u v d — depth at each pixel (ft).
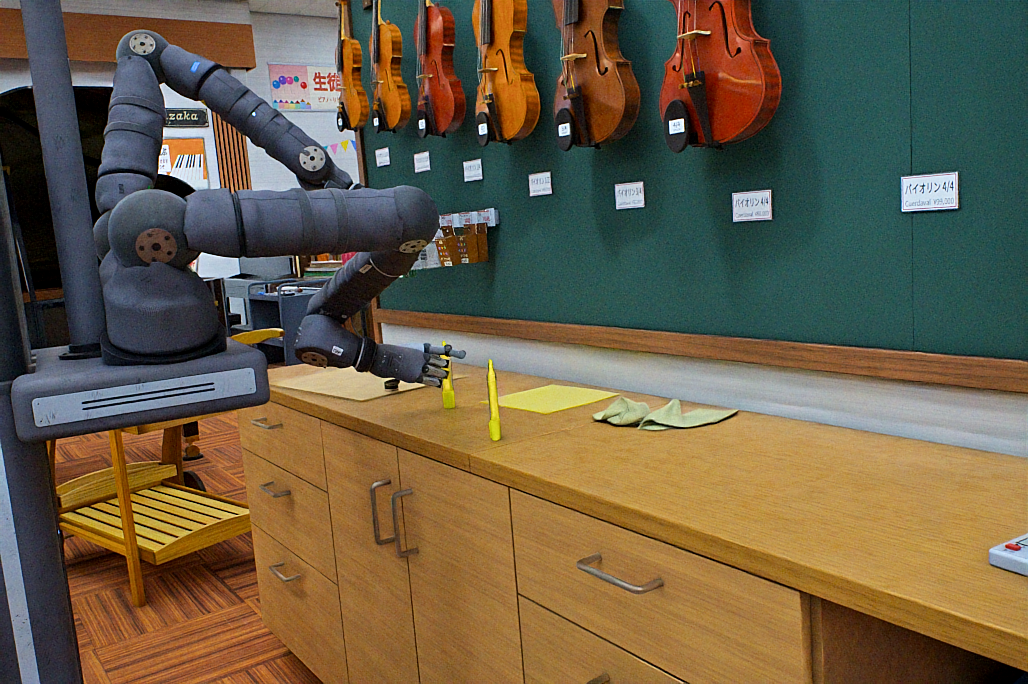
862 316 4.049
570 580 3.774
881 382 4.096
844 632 2.843
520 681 4.247
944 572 2.569
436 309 7.355
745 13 4.085
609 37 4.817
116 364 3.746
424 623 5.051
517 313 6.371
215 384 3.811
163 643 8.289
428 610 4.983
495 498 4.194
